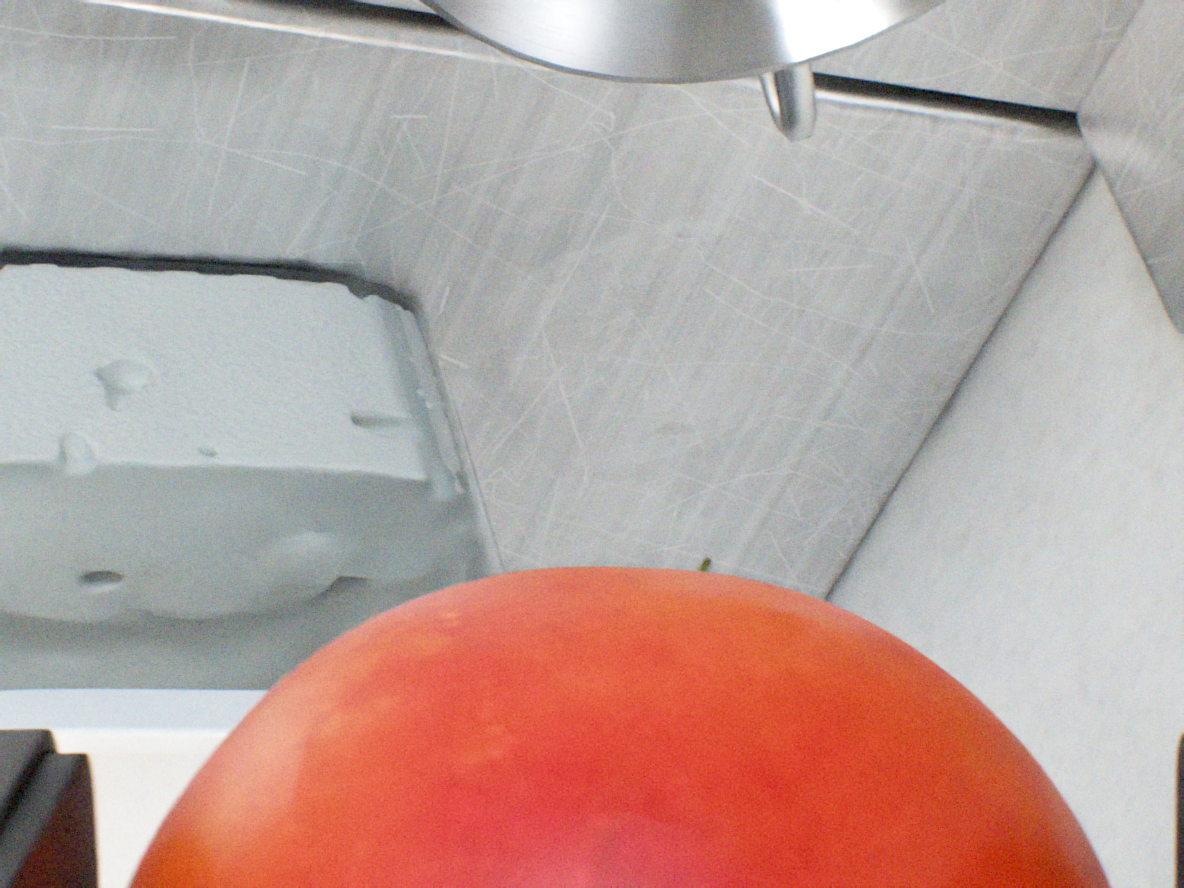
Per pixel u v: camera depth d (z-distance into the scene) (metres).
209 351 0.561
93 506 0.541
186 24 0.536
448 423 0.582
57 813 0.158
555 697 0.154
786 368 0.628
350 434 0.555
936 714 0.160
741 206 0.593
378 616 0.170
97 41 0.535
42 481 0.535
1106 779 0.584
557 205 0.583
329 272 0.585
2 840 0.153
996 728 0.165
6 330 0.552
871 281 0.614
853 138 0.585
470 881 0.147
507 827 0.148
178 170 0.559
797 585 0.680
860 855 0.149
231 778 0.161
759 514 0.660
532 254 0.591
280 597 0.578
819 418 0.641
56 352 0.551
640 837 0.147
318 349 0.569
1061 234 0.618
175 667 0.588
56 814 0.158
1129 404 0.590
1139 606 0.580
